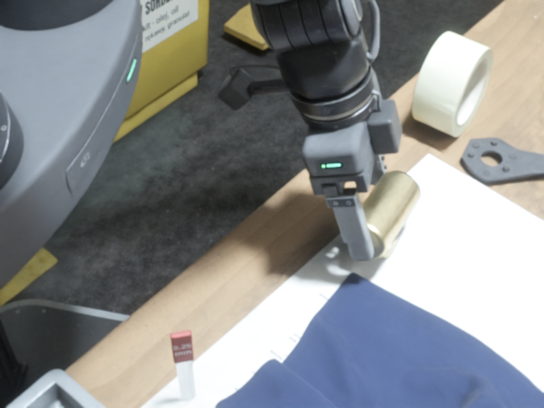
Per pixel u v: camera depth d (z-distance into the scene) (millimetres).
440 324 735
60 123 735
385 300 754
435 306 752
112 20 849
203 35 2228
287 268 785
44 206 715
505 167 861
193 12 2137
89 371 700
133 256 1910
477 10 2668
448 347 718
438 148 905
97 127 775
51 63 797
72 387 654
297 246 804
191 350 625
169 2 2037
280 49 629
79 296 1825
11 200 669
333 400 676
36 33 834
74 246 1926
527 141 918
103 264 1891
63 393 661
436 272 780
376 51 652
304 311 746
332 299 754
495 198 849
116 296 1829
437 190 855
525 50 1043
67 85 773
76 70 789
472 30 1069
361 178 670
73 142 732
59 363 1410
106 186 2065
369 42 2513
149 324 737
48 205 721
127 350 716
